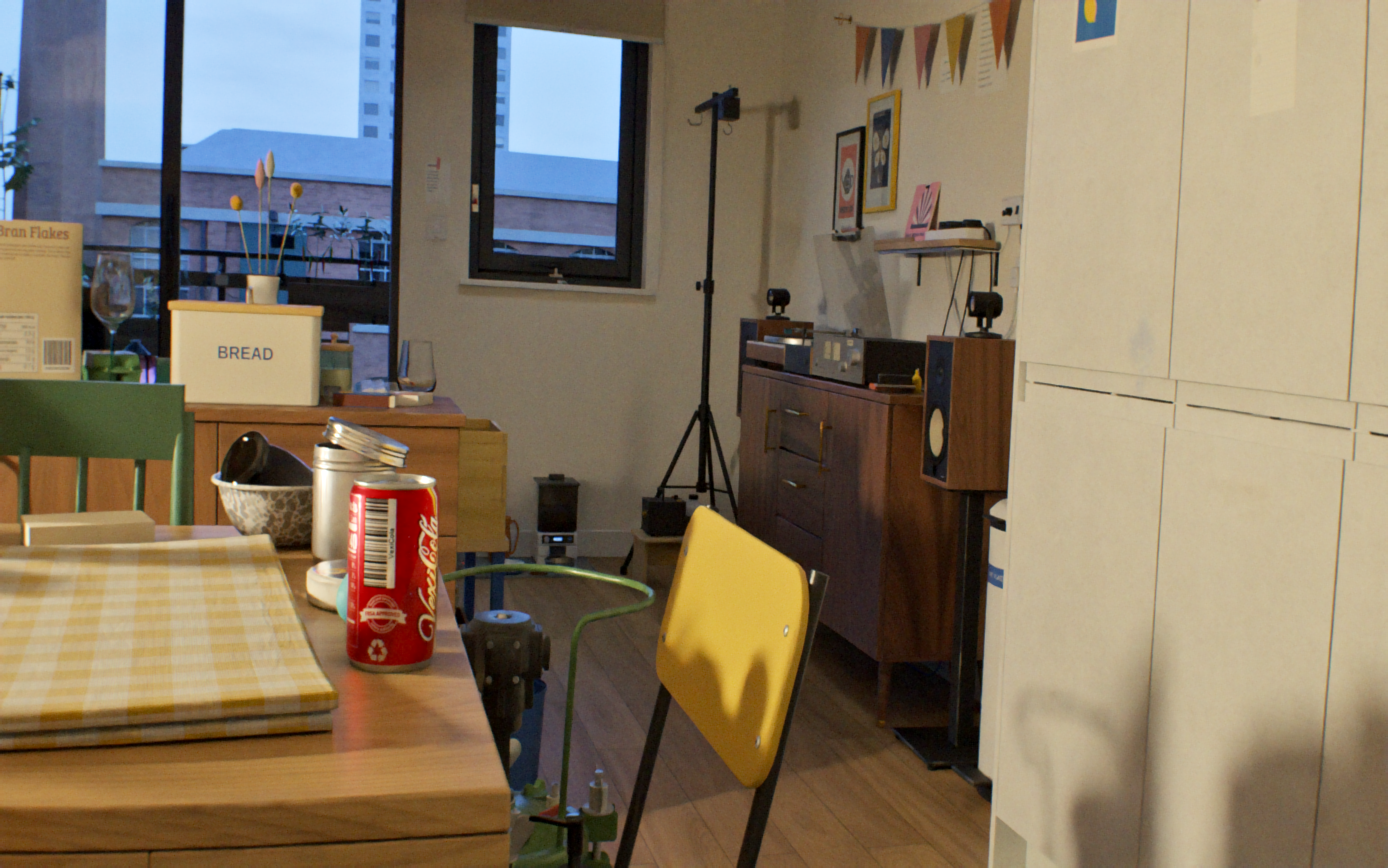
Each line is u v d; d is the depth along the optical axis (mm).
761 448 4692
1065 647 2367
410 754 806
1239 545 1911
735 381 6064
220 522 2507
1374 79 1657
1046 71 2465
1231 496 1930
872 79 4971
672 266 5936
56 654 920
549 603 4991
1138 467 2159
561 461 5859
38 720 764
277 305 2607
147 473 2462
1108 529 2241
